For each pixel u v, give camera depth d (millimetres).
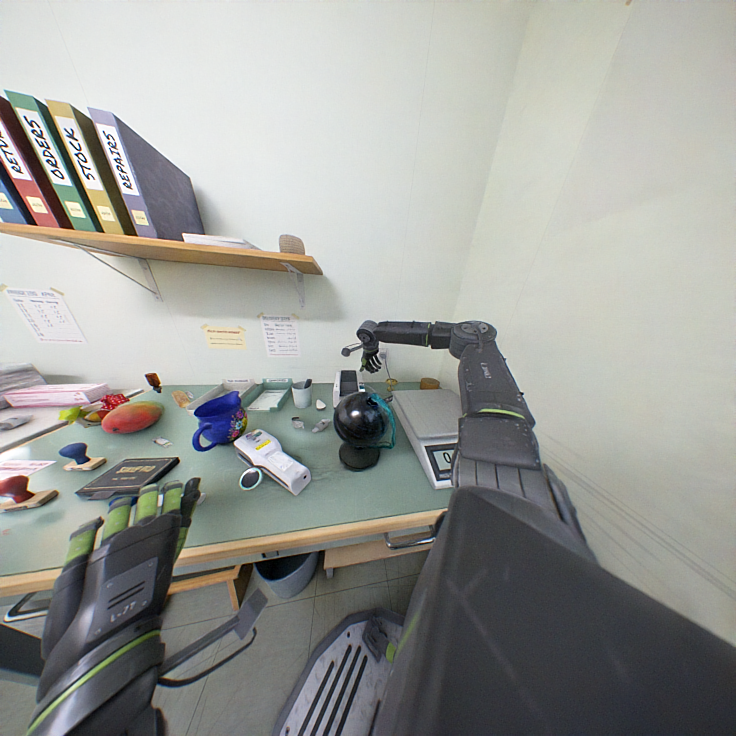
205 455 409
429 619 77
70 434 444
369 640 429
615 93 321
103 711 121
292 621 590
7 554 240
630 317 301
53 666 130
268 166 513
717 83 232
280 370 778
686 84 253
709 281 236
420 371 898
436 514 319
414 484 372
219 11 400
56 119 317
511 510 134
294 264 495
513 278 513
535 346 452
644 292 287
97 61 402
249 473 349
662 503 269
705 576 237
